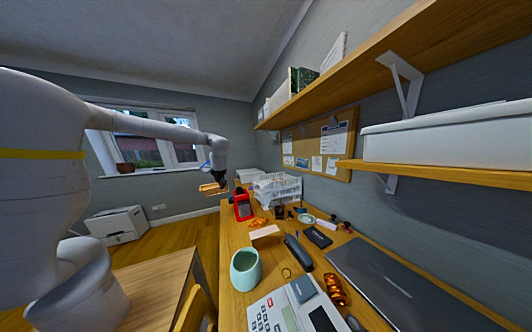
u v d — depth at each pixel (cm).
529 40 20.2
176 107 137.7
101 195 121.1
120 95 112.1
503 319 24.9
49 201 17.6
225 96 149.6
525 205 22.6
